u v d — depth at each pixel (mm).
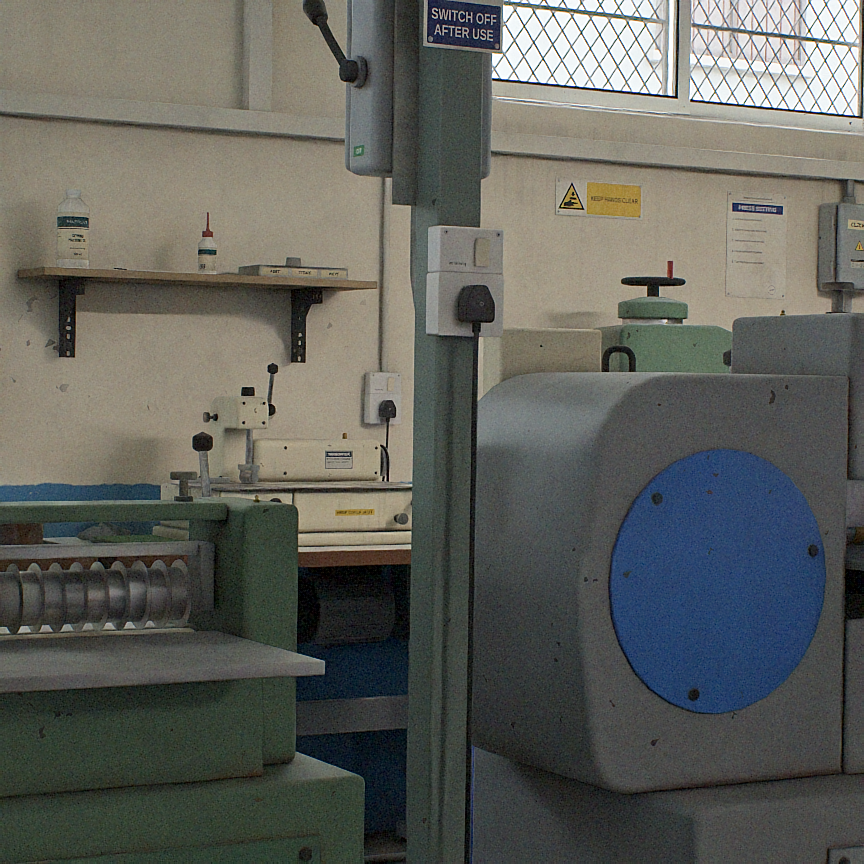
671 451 2470
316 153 5215
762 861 2423
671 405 2469
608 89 5763
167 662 2141
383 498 4782
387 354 5302
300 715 5008
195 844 2244
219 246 5095
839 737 2604
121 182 4971
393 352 5332
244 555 2378
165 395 5037
